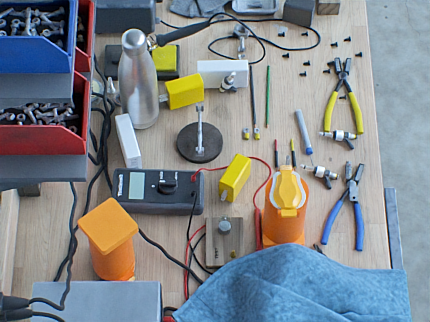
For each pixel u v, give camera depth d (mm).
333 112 2250
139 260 2081
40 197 2146
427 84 3379
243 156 2126
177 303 2038
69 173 1607
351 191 2144
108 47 2304
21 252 2088
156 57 2280
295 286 1982
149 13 2274
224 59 2313
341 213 2134
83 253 2087
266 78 2290
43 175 1605
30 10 1478
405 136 3286
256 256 2051
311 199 2149
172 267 2074
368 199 2150
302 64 2309
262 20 2360
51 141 1591
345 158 2196
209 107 2253
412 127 3302
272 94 2270
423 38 3466
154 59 2277
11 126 1558
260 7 2379
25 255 2085
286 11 2326
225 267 2053
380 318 1971
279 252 2030
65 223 2119
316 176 2175
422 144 3273
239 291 2037
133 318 1862
